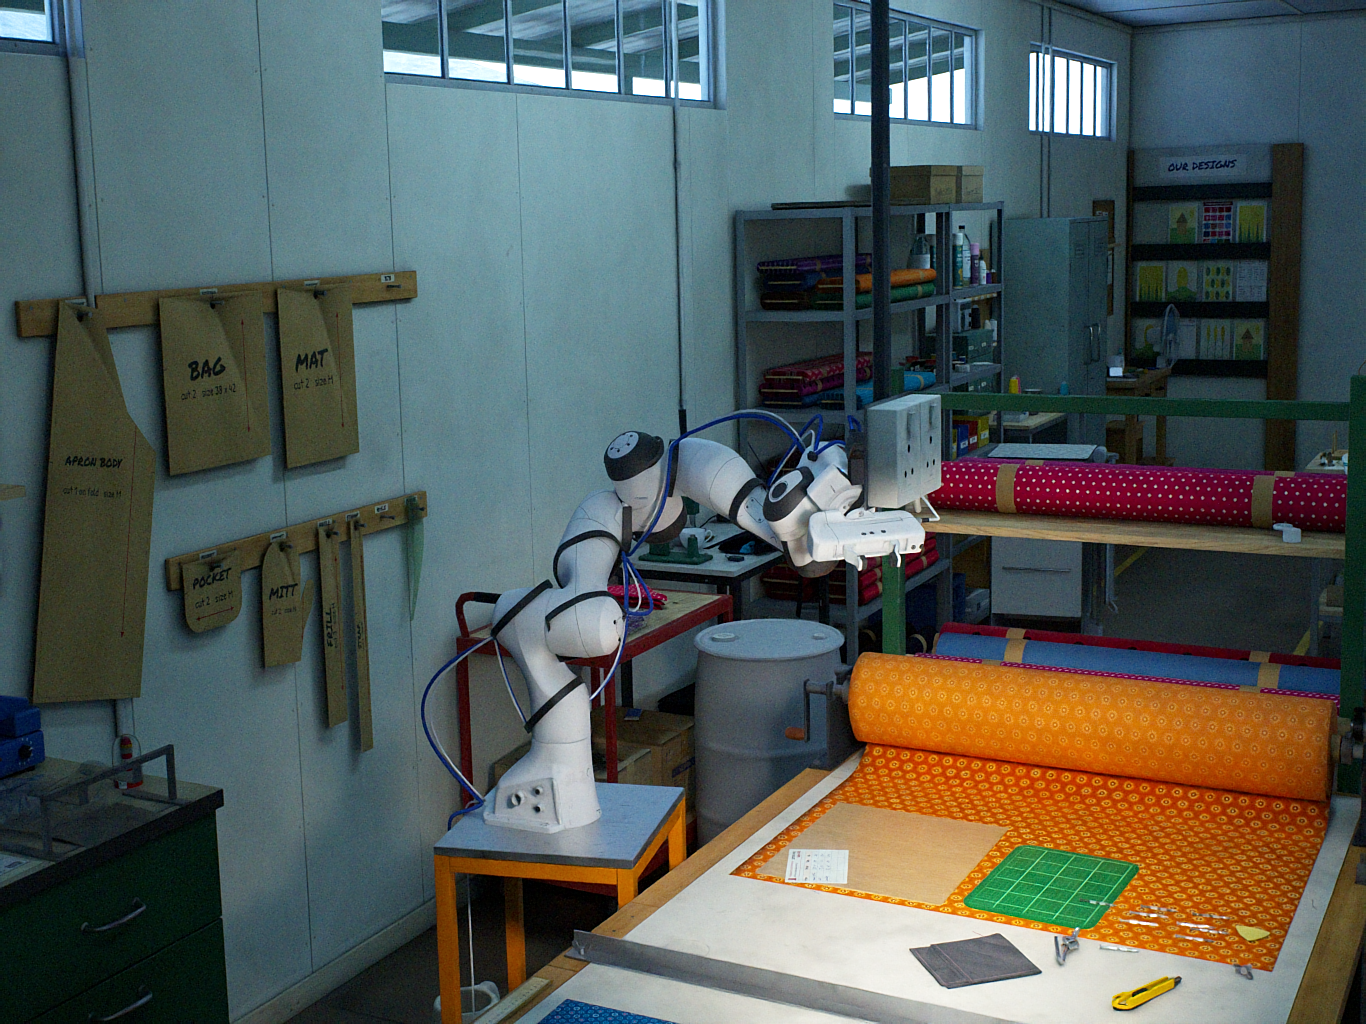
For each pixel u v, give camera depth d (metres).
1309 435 12.233
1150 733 3.068
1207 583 9.332
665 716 5.638
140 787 3.445
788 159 7.208
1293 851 2.918
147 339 4.022
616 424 6.015
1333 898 2.723
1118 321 12.521
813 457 2.989
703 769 5.190
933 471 2.293
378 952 4.909
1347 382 12.060
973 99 9.509
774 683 5.027
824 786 3.322
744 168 6.835
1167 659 3.585
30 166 3.696
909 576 7.335
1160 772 3.091
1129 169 12.588
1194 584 9.318
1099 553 7.750
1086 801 3.177
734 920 2.712
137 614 3.994
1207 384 12.529
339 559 4.690
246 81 4.278
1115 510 3.576
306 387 4.489
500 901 5.302
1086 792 3.200
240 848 4.389
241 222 4.286
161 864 3.311
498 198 5.296
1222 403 3.267
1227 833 3.009
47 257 3.749
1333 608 7.689
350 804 4.783
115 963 3.216
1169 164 12.426
